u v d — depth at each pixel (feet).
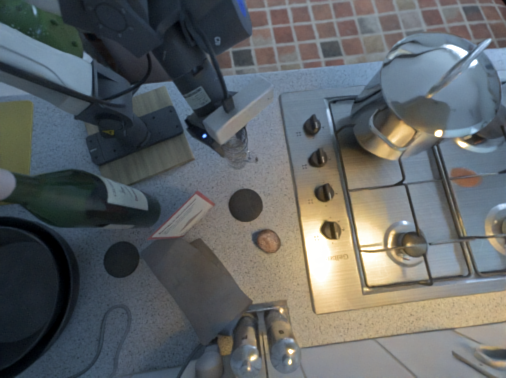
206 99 0.874
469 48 0.986
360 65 1.597
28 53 0.754
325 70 1.585
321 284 1.289
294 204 1.401
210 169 1.437
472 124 0.938
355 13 5.265
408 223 1.369
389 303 1.273
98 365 1.222
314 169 1.418
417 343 1.169
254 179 1.428
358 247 1.316
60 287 1.140
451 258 1.341
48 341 1.185
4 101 1.508
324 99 1.519
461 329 1.257
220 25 0.662
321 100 1.511
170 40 0.720
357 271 1.304
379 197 1.406
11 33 0.729
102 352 1.234
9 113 1.479
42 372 1.214
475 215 1.392
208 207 1.258
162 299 1.288
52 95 0.865
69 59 0.863
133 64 4.318
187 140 1.455
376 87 1.054
